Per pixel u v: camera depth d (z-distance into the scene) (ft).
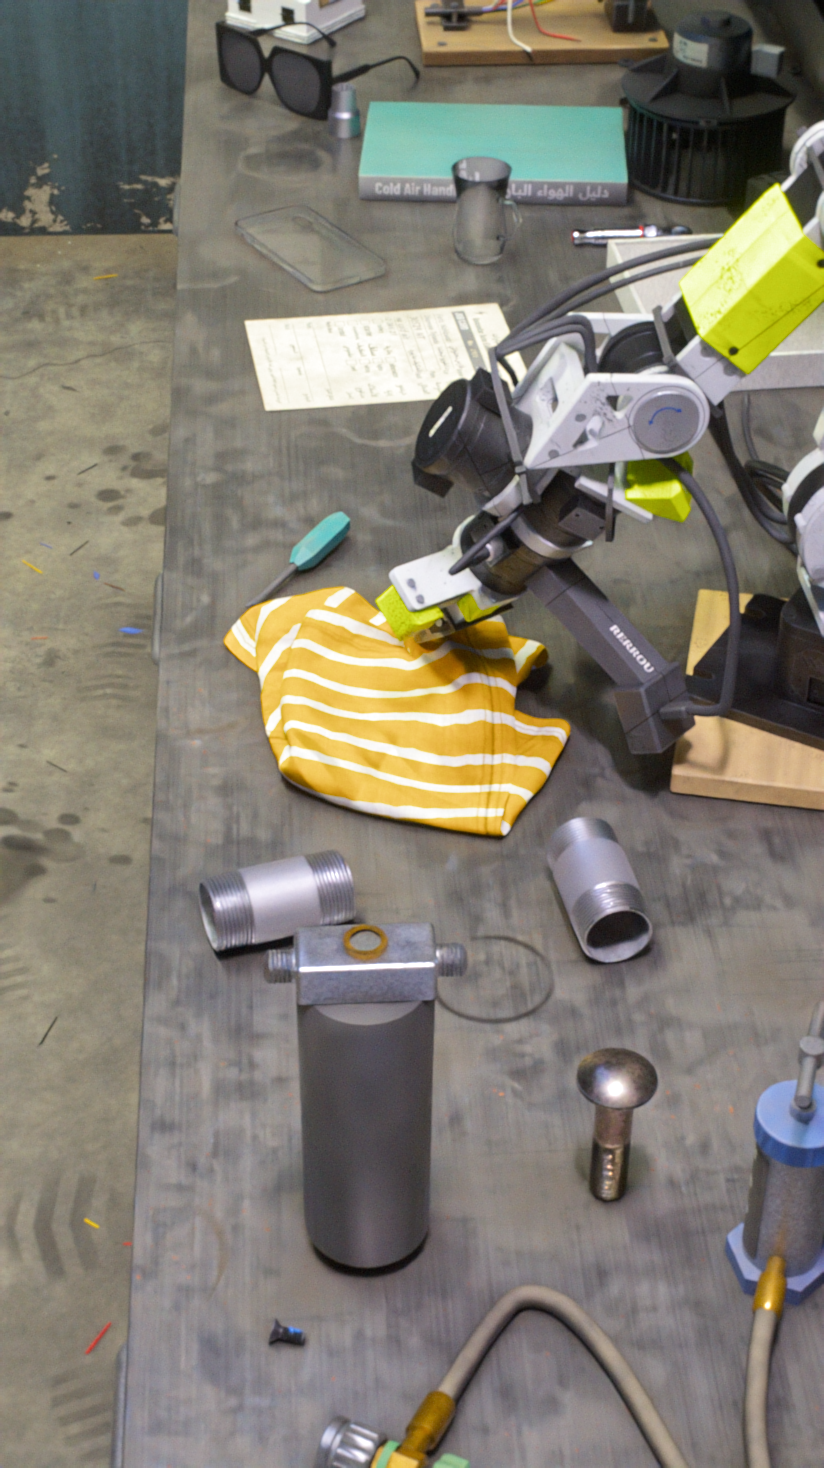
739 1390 3.384
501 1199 3.672
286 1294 3.517
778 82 6.710
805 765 4.487
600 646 4.381
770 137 6.668
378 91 7.373
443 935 4.170
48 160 12.983
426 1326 3.471
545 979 4.080
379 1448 3.203
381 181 6.670
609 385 4.040
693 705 4.326
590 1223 3.634
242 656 4.853
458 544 4.467
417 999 3.245
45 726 9.520
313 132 7.104
